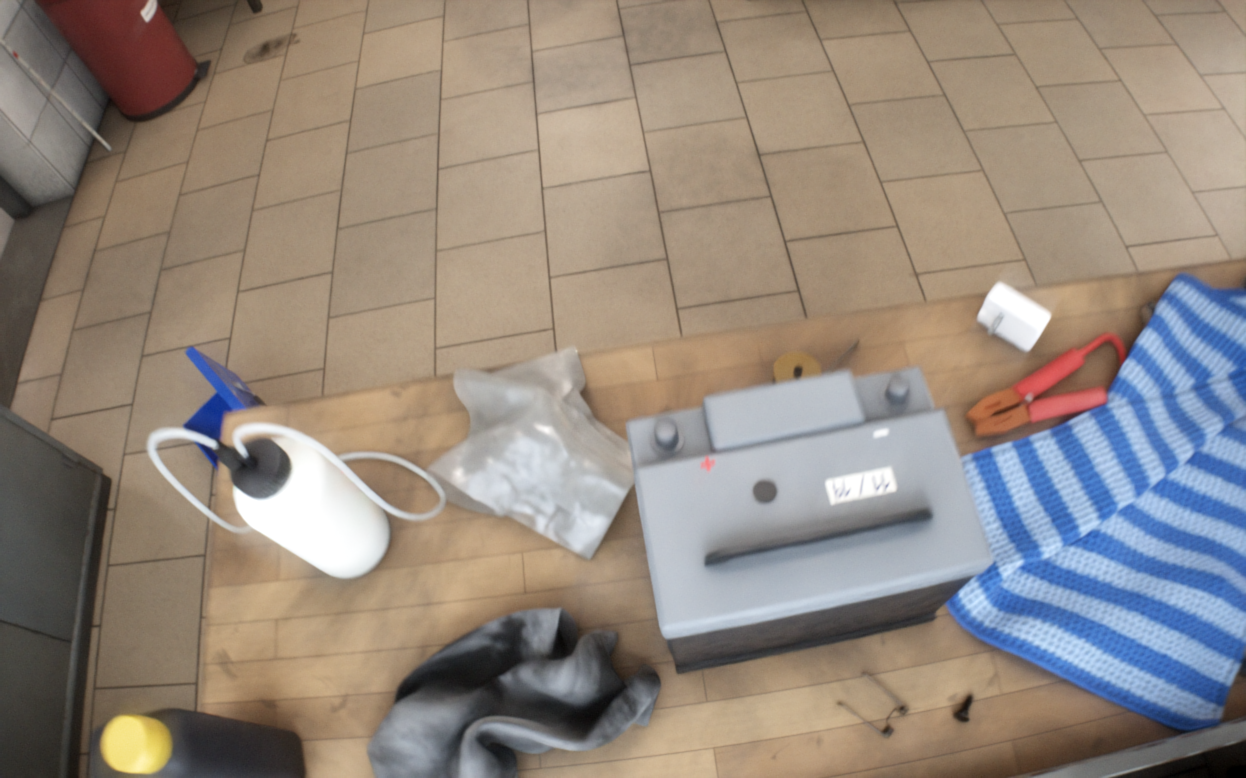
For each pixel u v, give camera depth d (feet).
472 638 2.327
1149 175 6.169
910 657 2.274
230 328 6.499
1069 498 2.375
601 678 2.181
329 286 6.560
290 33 8.425
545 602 2.486
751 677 2.309
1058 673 2.148
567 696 2.195
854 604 1.902
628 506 2.601
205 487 5.818
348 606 2.546
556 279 6.300
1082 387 2.595
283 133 7.581
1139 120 6.465
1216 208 5.943
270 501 2.099
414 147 7.207
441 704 2.257
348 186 7.084
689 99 7.076
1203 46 6.851
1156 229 5.909
